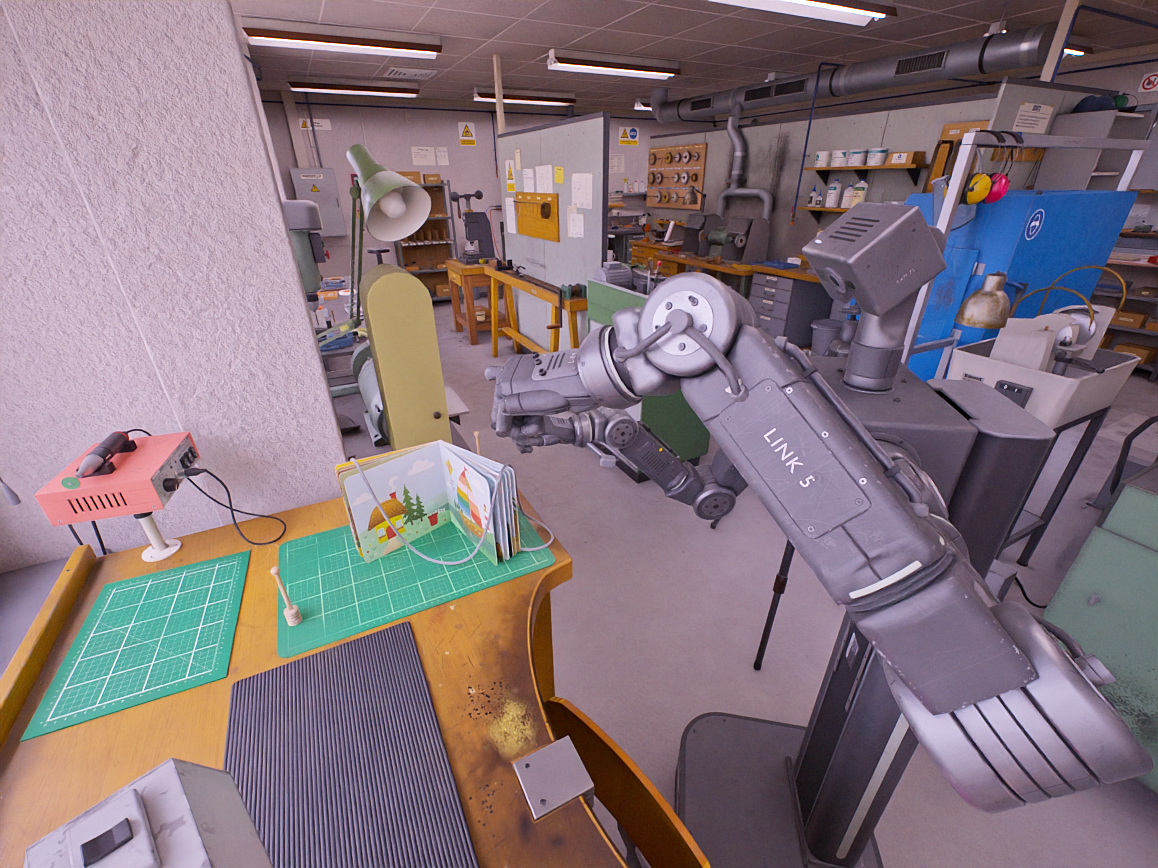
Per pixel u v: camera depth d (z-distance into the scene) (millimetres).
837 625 2014
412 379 1167
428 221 6964
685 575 2276
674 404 2806
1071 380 1669
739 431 316
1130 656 1352
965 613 259
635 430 928
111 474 812
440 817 542
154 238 865
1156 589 1276
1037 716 257
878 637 278
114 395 985
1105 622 1383
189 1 772
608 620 2048
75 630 781
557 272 4042
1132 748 242
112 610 813
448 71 4843
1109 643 1385
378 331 1090
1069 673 254
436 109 6433
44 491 769
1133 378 4399
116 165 808
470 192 7072
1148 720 1347
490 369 467
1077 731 248
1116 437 3420
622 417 911
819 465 293
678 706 1712
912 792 1466
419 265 7144
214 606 818
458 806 552
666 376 346
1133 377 4420
